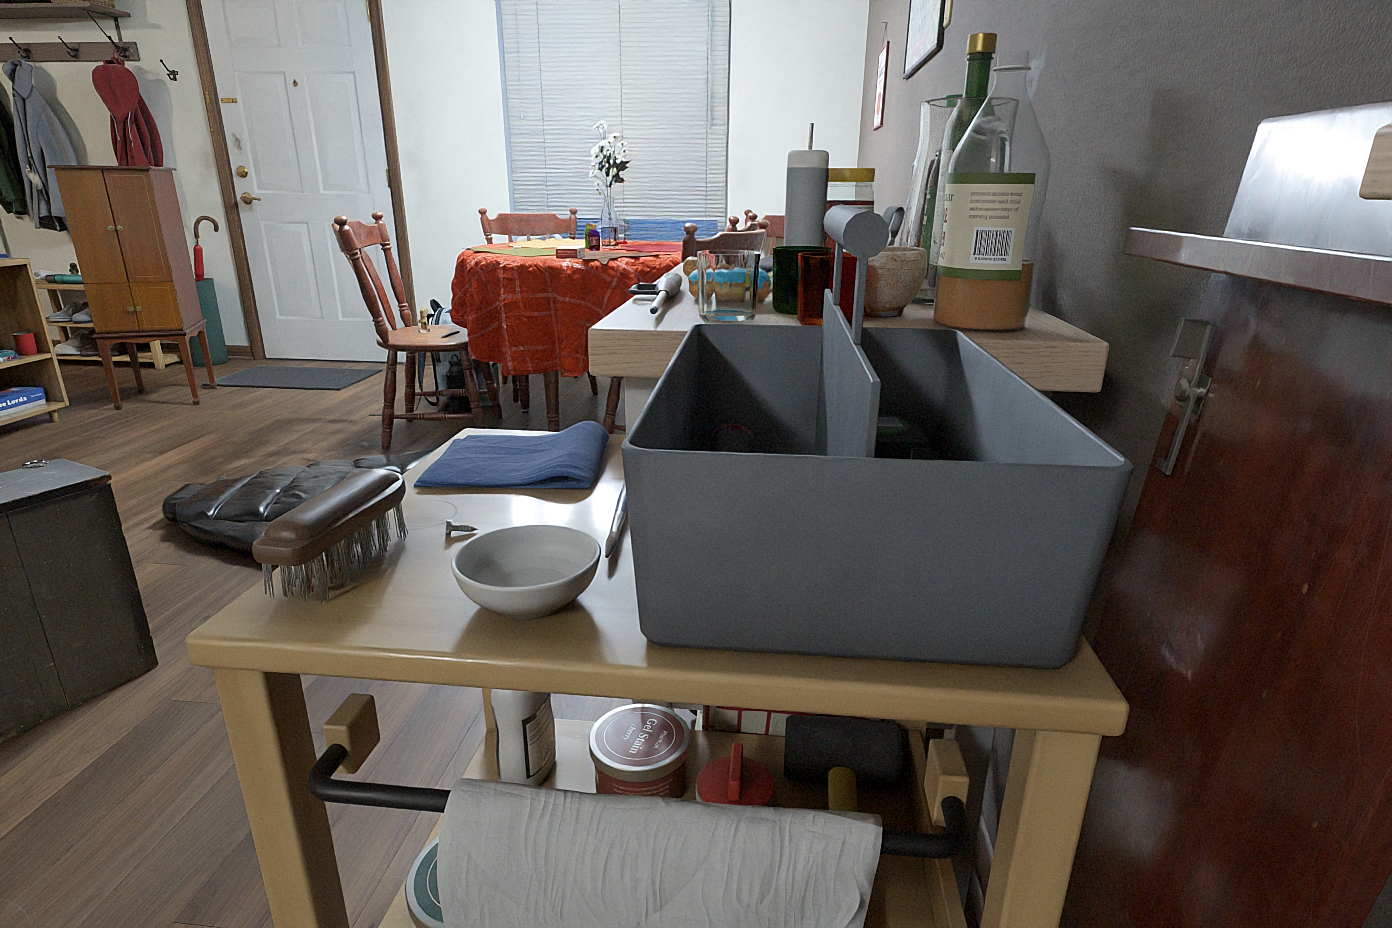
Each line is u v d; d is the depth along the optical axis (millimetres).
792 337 619
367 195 4297
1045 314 815
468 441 631
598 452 597
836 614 344
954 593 334
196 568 2150
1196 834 510
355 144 4213
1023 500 314
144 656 1683
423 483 555
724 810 343
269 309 4587
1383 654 383
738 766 664
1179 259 493
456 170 4199
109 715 1555
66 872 1201
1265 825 448
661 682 348
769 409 637
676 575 344
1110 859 613
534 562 425
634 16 3894
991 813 1170
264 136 4251
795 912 339
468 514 509
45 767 1416
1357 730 393
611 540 452
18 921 1121
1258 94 583
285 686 398
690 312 809
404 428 3398
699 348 625
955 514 320
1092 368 676
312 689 1641
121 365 4518
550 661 354
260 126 4235
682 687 348
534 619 387
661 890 337
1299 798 425
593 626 381
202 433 3307
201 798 1348
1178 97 703
